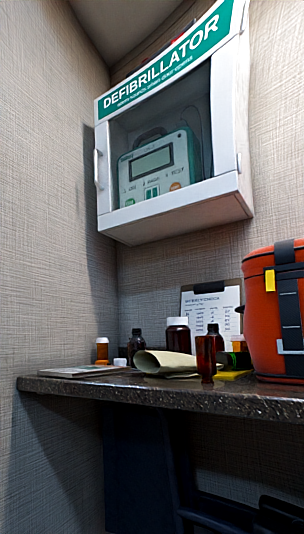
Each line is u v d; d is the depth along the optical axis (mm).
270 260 475
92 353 881
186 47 731
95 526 828
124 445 775
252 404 379
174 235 907
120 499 776
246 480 758
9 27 737
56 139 834
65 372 596
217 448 802
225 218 787
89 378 582
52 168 811
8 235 675
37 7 822
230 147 651
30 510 661
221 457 795
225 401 398
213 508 636
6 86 709
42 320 734
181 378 553
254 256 493
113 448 800
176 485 651
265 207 770
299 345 443
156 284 938
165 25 981
